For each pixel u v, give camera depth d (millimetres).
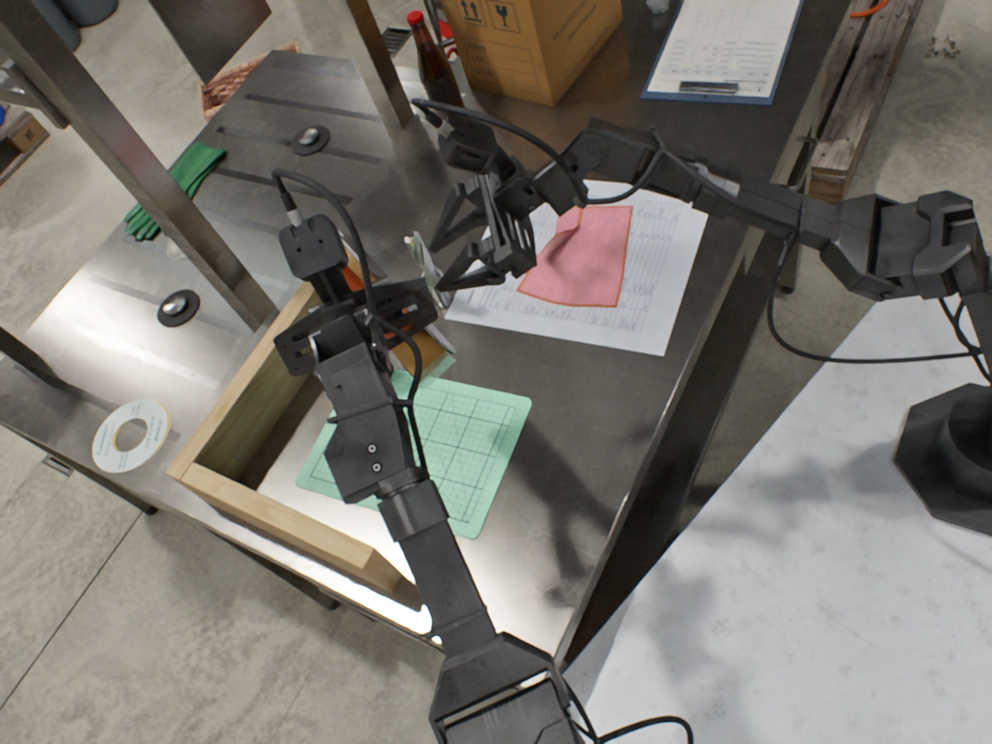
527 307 1197
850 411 1064
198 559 2052
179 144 3082
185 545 2085
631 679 953
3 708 1961
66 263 2857
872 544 967
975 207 2038
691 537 1027
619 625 990
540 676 906
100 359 1633
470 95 1504
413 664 1766
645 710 931
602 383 1094
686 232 1198
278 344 714
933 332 1095
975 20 2388
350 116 1864
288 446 1169
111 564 2111
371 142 1793
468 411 1121
